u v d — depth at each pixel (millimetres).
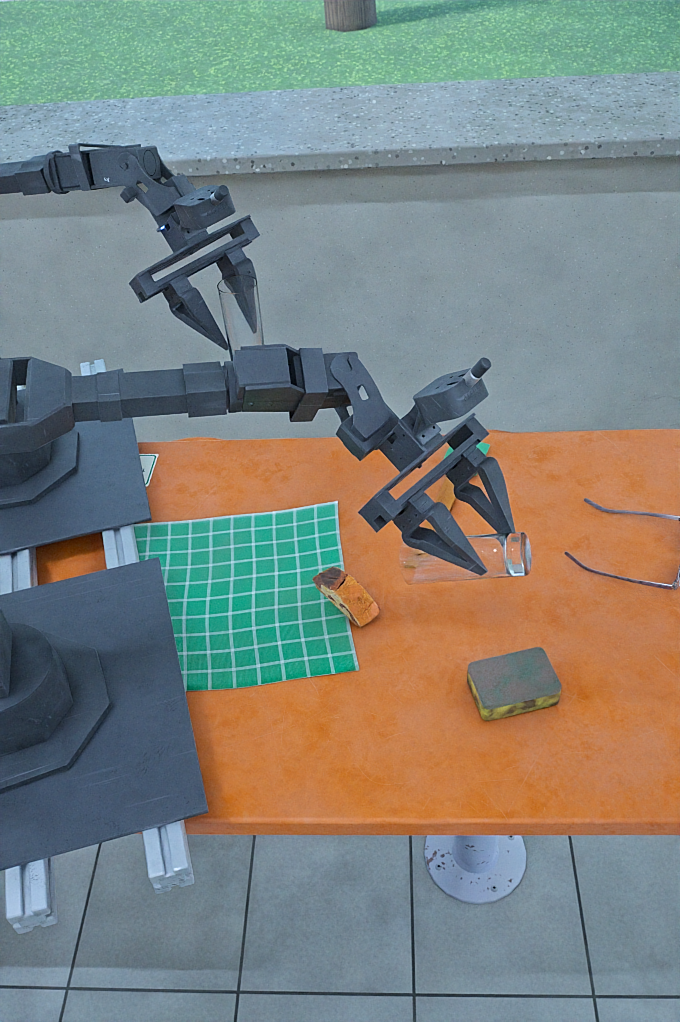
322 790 1005
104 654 1101
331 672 1117
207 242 1011
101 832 935
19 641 1018
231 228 1011
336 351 2311
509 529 831
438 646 1138
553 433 1420
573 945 1583
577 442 1401
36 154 1969
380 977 1566
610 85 2055
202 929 1643
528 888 1661
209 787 1016
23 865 927
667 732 1030
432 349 2297
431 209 2041
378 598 1200
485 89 2081
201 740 1061
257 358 778
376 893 1672
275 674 1120
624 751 1016
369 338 2281
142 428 2505
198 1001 1555
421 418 773
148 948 1624
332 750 1041
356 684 1104
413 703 1079
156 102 2151
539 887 1661
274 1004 1544
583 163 1957
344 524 1303
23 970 1609
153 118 2077
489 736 1041
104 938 1642
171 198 952
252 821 986
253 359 777
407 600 1194
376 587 1214
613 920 1610
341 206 2044
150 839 932
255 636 1166
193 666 1137
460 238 2087
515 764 1013
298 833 998
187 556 1275
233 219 2074
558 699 1059
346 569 1240
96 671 1072
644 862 1681
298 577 1234
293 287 2189
